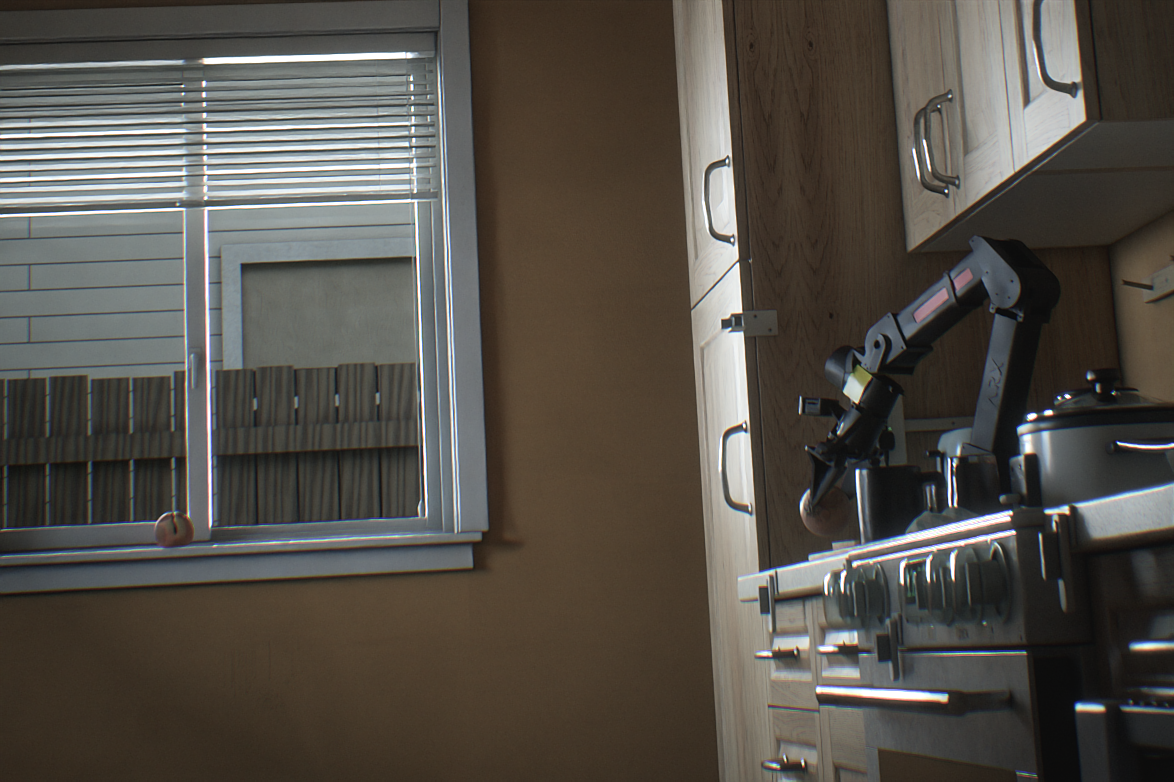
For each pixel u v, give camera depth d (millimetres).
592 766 4891
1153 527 1885
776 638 3850
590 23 5252
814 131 4131
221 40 5162
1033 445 3216
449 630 4925
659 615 4974
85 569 4869
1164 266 3855
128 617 4867
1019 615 2186
